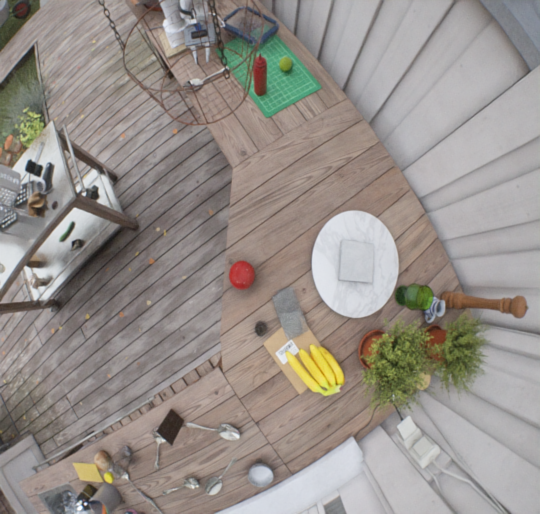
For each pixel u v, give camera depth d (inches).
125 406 69.78
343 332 35.51
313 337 35.34
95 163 59.63
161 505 34.22
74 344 70.54
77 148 50.58
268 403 35.12
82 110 73.95
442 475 19.91
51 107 74.42
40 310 71.03
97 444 34.72
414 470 23.02
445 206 33.13
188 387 35.26
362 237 34.77
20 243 39.05
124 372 70.19
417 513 17.48
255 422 35.02
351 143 36.66
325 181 36.41
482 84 18.86
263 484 33.16
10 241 39.09
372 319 35.57
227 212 72.06
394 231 36.08
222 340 35.53
